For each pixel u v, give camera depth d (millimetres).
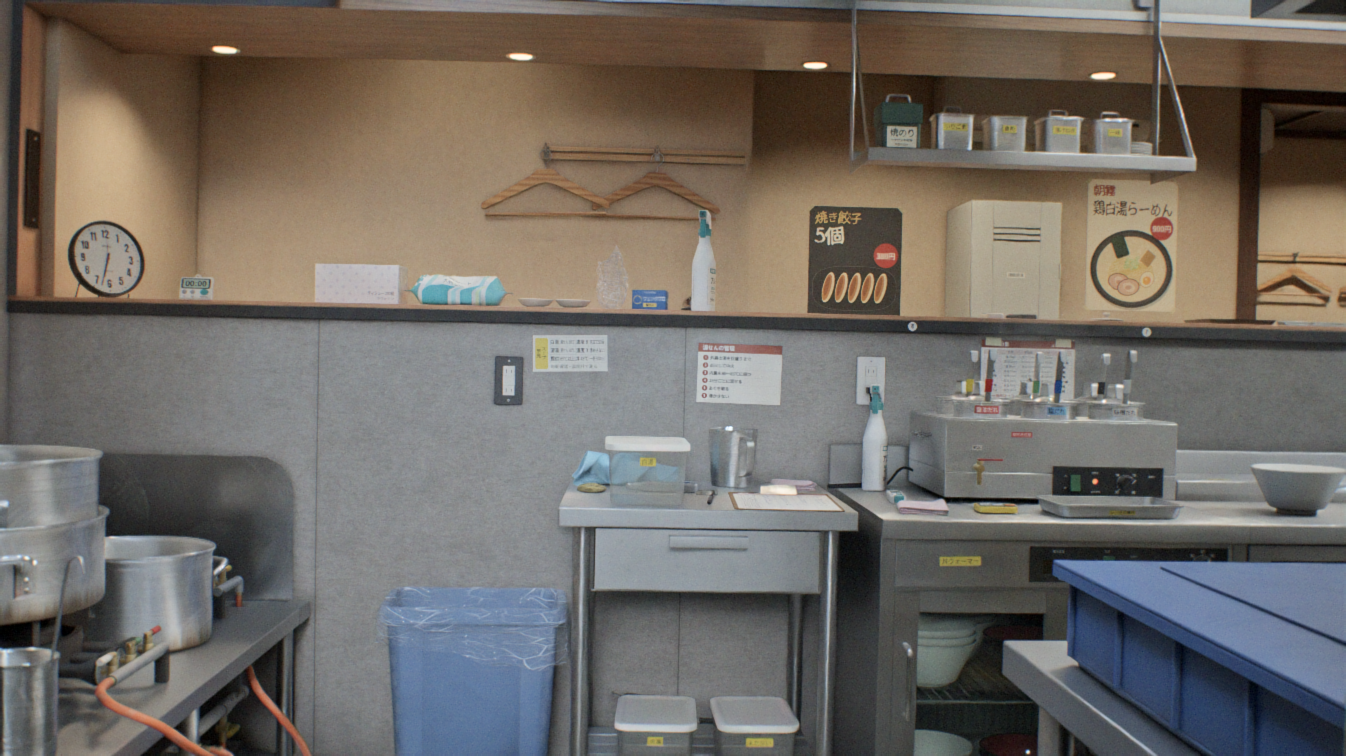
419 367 3205
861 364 3235
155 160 3977
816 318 3221
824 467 3244
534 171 4427
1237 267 5861
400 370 3204
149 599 2568
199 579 2661
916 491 3092
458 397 3210
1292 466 2860
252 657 2698
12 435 3175
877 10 3213
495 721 2946
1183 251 5854
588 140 4431
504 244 4429
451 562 3218
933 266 5817
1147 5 3224
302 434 3199
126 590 2550
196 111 4343
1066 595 2579
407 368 3204
